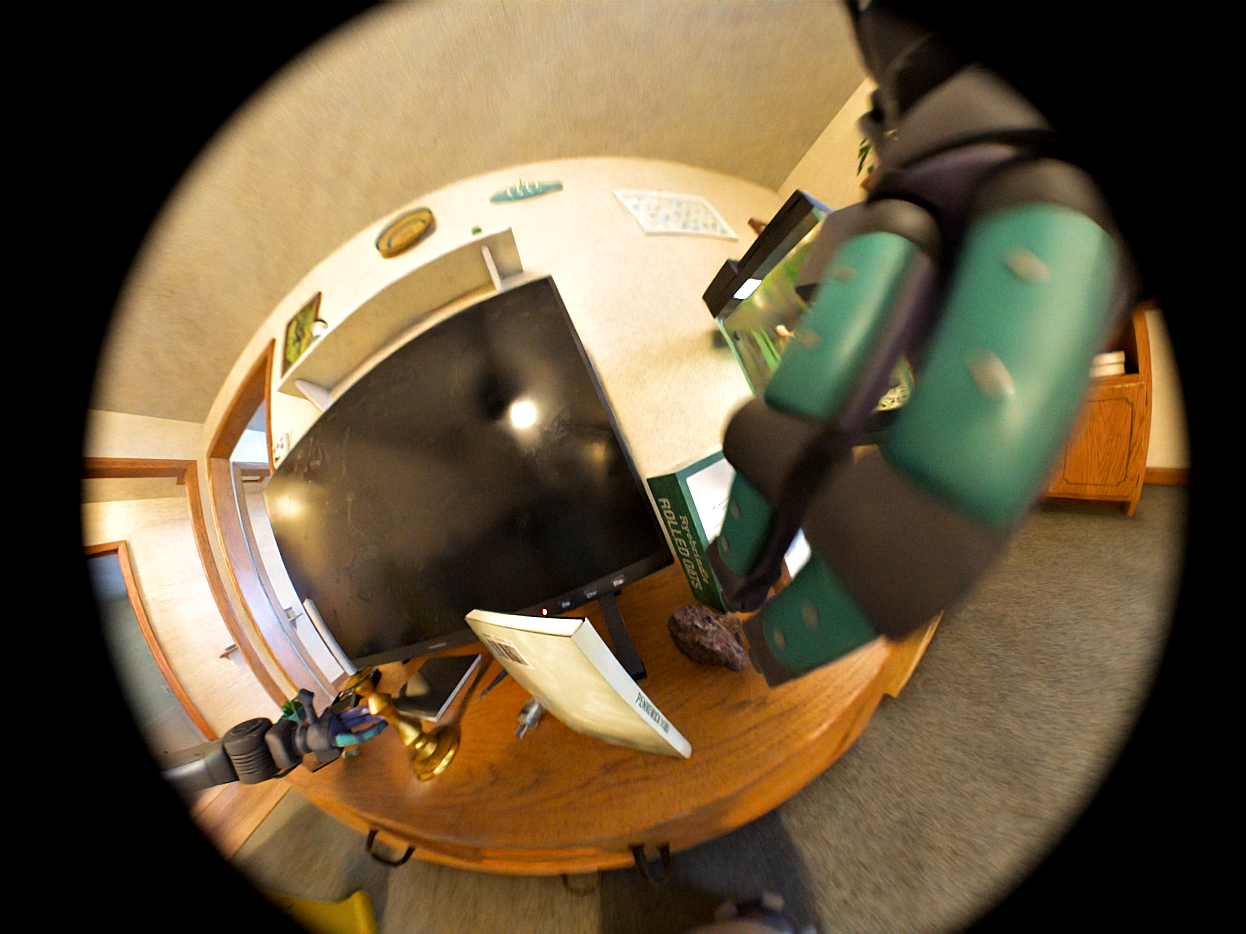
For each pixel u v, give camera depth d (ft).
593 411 0.953
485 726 0.527
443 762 0.305
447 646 0.836
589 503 0.972
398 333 1.088
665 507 0.952
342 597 0.636
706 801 0.208
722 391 1.746
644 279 1.545
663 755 0.366
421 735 0.348
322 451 0.581
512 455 0.890
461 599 0.856
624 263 1.493
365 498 0.700
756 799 0.287
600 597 1.008
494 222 1.137
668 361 1.635
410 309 0.976
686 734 0.414
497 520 0.889
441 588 0.829
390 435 0.727
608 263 1.463
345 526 0.658
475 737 0.464
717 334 1.716
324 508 0.602
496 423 0.864
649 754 0.378
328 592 0.597
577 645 0.262
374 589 0.716
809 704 0.338
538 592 0.942
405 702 0.586
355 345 0.827
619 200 1.349
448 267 0.873
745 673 0.547
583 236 1.379
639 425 1.617
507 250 1.019
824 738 0.288
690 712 0.486
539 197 1.188
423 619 0.800
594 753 0.409
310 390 0.676
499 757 0.386
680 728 0.441
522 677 0.418
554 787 0.293
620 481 0.995
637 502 1.016
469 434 0.838
